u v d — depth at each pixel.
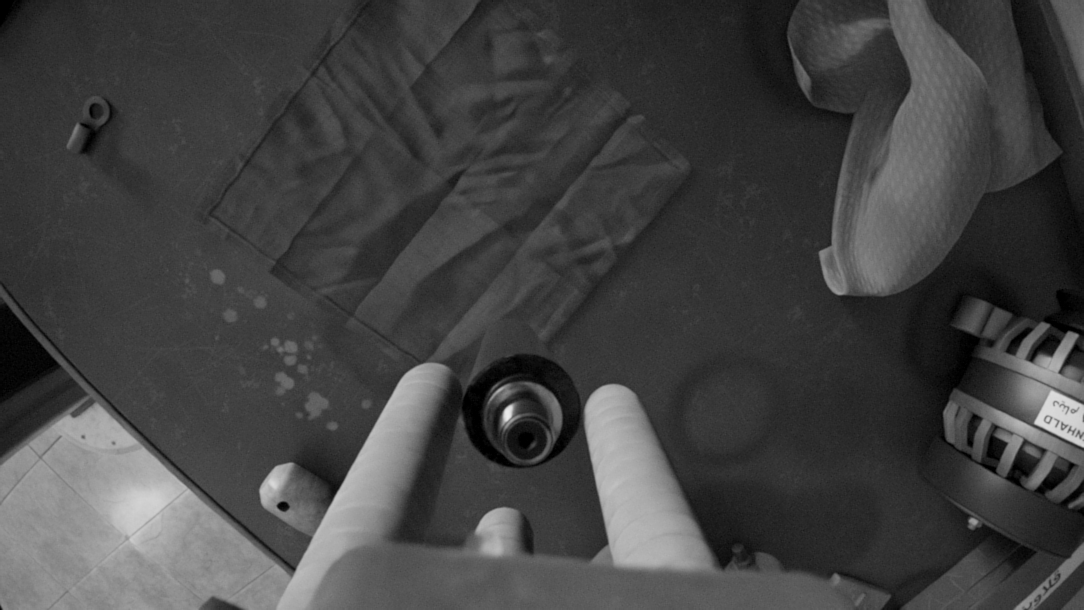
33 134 0.236
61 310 0.261
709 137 0.299
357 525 0.076
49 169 0.242
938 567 0.433
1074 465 0.276
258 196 0.265
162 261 0.265
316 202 0.271
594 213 0.298
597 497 0.349
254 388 0.292
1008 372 0.310
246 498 0.307
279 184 0.266
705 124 0.297
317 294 0.283
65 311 0.262
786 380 0.350
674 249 0.313
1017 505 0.290
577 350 0.319
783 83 0.298
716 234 0.315
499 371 0.137
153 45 0.238
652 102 0.289
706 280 0.322
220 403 0.290
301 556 0.324
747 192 0.311
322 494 0.293
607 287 0.312
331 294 0.285
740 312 0.331
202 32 0.241
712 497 0.365
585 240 0.301
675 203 0.306
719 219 0.313
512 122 0.277
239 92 0.252
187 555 1.213
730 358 0.338
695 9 0.279
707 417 0.347
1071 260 0.373
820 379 0.355
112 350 0.272
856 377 0.360
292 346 0.289
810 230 0.325
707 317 0.328
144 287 0.267
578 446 0.336
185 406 0.287
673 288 0.319
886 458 0.385
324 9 0.249
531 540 0.146
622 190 0.297
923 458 0.371
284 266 0.276
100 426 0.850
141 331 0.272
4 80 0.224
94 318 0.266
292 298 0.283
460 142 0.276
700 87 0.291
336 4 0.249
